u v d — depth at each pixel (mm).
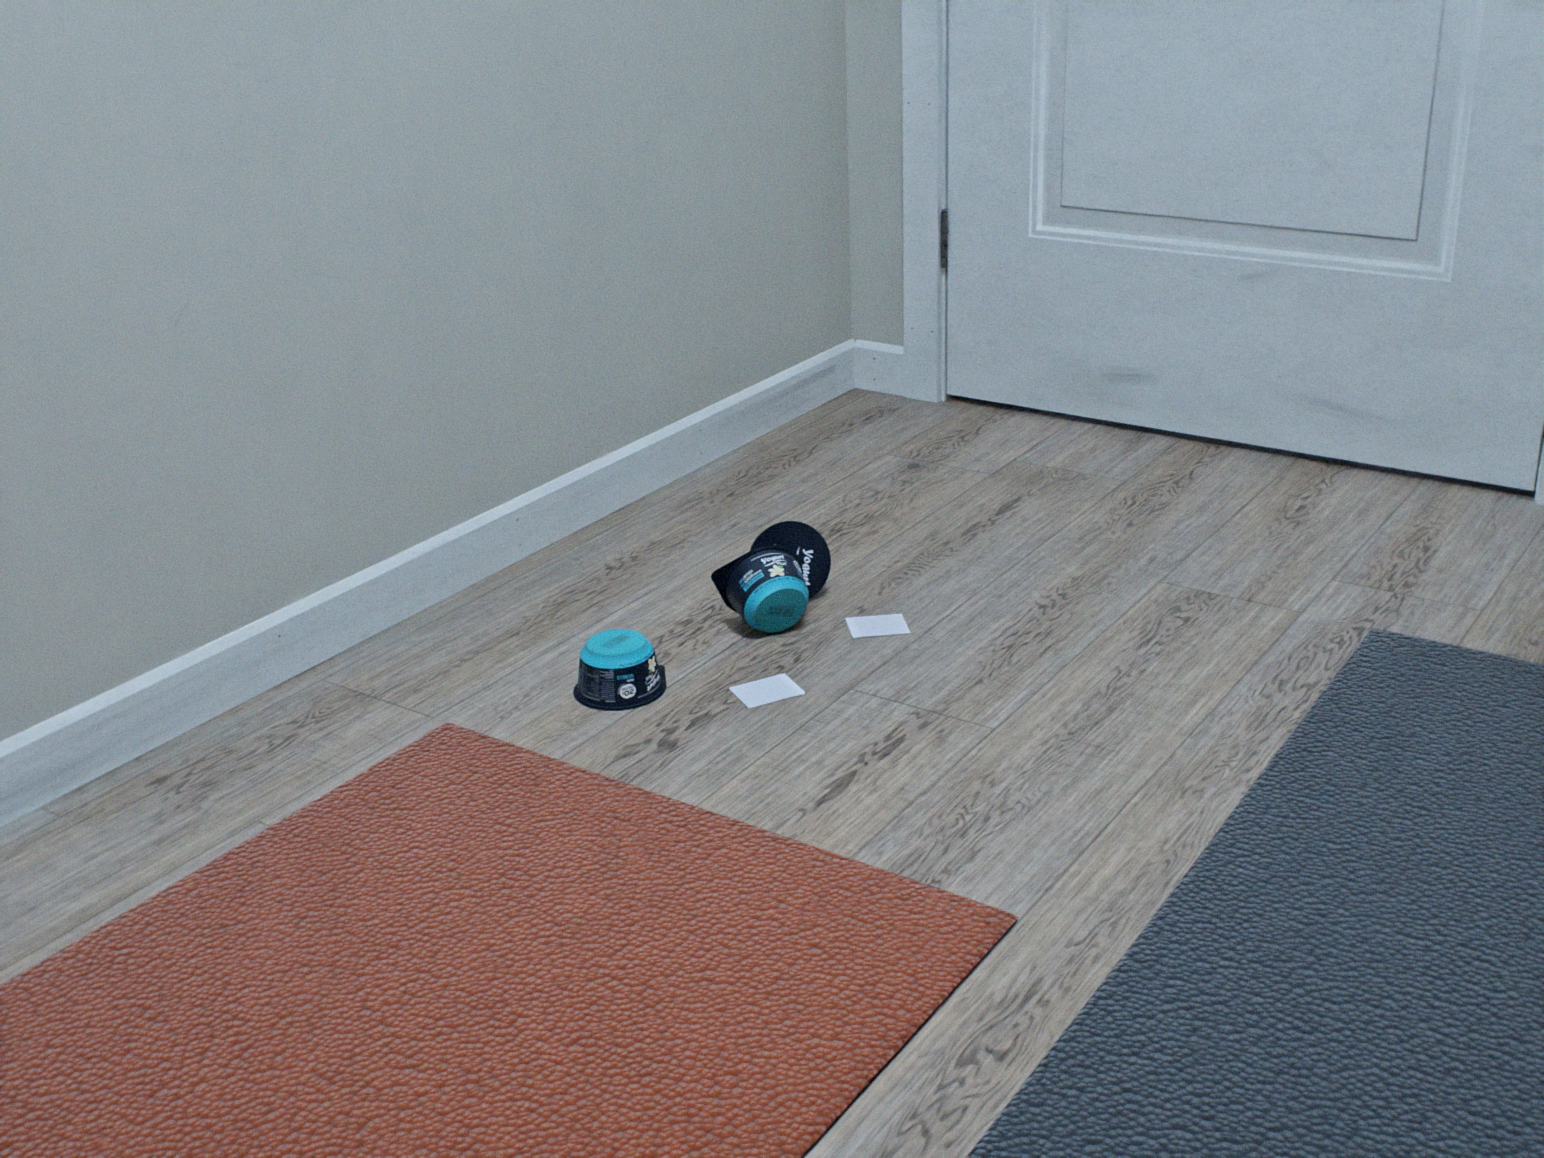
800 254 2747
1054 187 2627
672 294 2494
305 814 1729
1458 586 2132
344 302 1989
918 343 2837
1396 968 1436
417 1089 1348
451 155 2081
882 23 2684
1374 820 1643
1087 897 1560
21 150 1625
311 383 1973
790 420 2801
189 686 1902
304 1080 1362
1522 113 2213
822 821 1694
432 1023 1421
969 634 2061
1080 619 2087
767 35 2557
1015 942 1503
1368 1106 1288
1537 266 2268
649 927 1532
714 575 2064
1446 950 1456
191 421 1847
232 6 1784
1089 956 1481
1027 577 2205
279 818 1738
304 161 1901
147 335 1780
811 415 2825
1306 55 2342
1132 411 2678
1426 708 1838
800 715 1893
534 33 2155
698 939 1513
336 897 1593
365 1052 1390
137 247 1749
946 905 1545
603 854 1642
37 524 1719
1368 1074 1320
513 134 2161
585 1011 1428
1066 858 1619
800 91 2657
